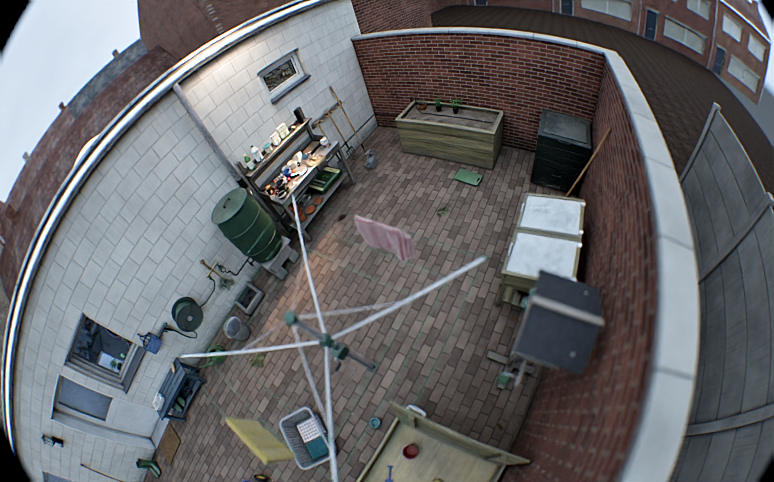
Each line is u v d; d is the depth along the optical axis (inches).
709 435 25.77
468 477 67.97
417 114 162.51
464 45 121.92
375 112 198.37
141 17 191.94
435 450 76.74
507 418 80.59
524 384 86.45
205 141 97.02
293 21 108.15
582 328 41.34
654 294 30.03
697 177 82.57
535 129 142.25
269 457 40.38
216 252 119.46
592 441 29.09
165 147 80.52
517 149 160.06
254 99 111.30
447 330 106.70
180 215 96.48
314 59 132.25
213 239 116.11
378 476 74.01
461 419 84.74
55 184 144.78
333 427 91.33
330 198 169.14
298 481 77.84
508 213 133.15
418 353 103.87
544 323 44.72
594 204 88.47
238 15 202.57
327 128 163.25
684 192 97.94
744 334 29.48
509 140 159.57
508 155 158.29
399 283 124.30
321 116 154.21
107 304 67.28
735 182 46.47
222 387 108.33
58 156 147.12
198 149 95.26
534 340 44.82
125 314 76.31
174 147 84.37
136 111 60.33
